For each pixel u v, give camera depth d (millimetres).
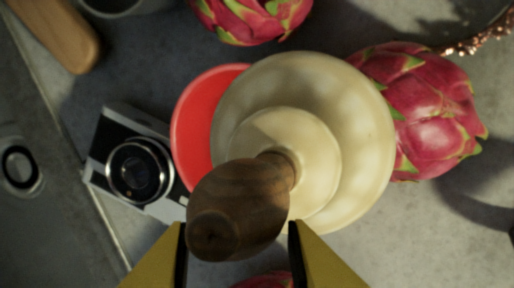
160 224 615
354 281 160
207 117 508
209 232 163
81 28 560
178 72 575
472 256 526
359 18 515
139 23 577
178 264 175
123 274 636
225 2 420
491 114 498
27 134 639
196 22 560
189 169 492
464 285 534
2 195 993
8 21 619
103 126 571
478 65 494
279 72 299
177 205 567
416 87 423
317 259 172
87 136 620
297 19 458
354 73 301
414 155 438
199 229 163
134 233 627
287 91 285
